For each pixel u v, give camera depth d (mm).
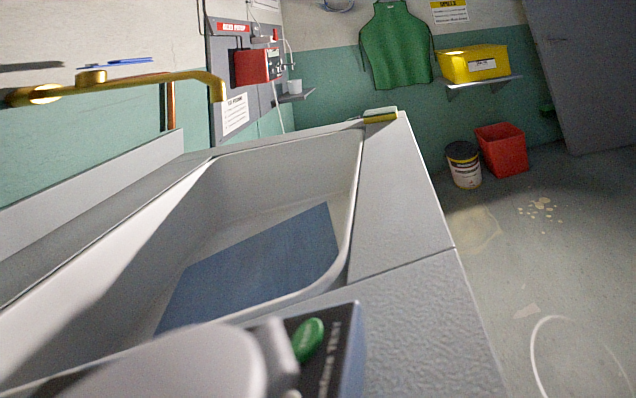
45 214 342
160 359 62
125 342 310
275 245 435
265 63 863
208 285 374
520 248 865
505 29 1704
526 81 1646
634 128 1454
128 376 58
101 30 469
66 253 300
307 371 140
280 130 1129
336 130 612
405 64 1461
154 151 511
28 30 370
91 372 133
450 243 251
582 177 1202
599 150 1400
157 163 512
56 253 302
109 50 476
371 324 188
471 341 171
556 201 1066
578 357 573
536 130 1581
